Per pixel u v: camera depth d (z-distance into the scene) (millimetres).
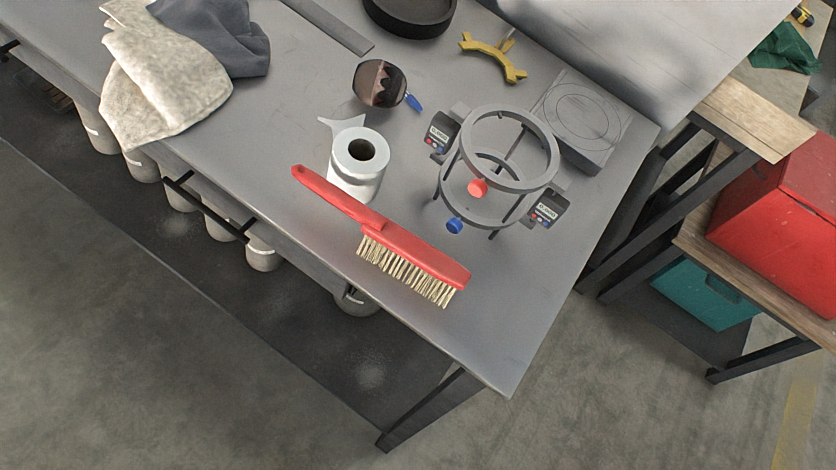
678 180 2038
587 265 1977
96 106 917
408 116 924
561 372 1754
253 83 873
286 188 801
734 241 1480
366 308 1423
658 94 1052
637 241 1594
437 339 753
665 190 2100
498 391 743
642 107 1089
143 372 1442
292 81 895
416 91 955
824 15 1502
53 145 1477
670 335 1833
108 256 1557
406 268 791
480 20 1087
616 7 983
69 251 1535
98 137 1439
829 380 2020
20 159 1620
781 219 1360
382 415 1373
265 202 781
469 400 1634
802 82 1320
